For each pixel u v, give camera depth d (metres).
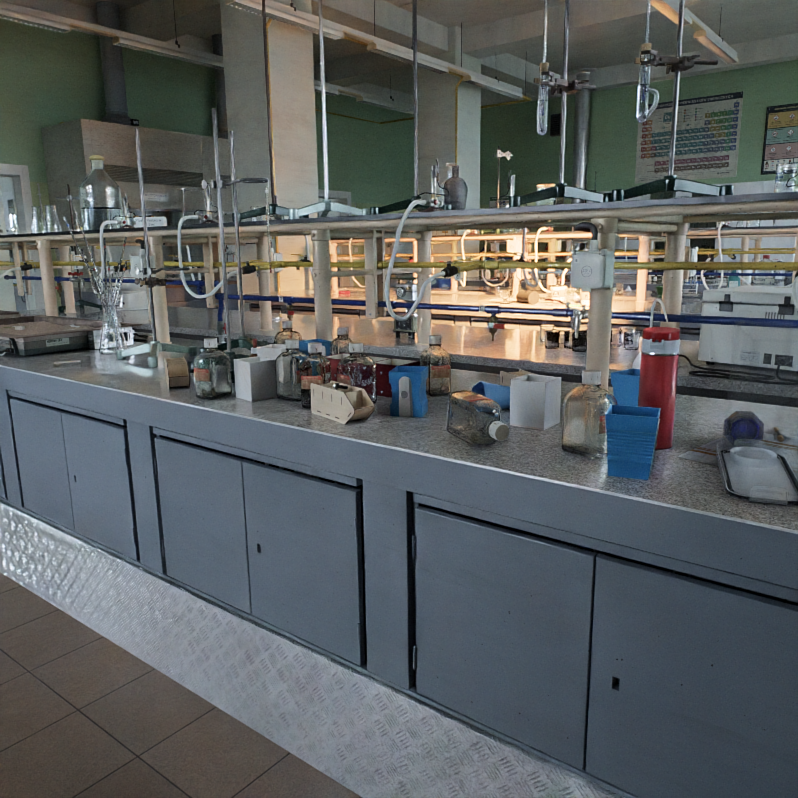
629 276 8.559
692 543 1.007
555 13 7.695
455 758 1.409
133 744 1.801
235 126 6.560
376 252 2.450
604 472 1.168
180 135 7.653
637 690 1.130
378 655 1.498
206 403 1.743
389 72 9.377
